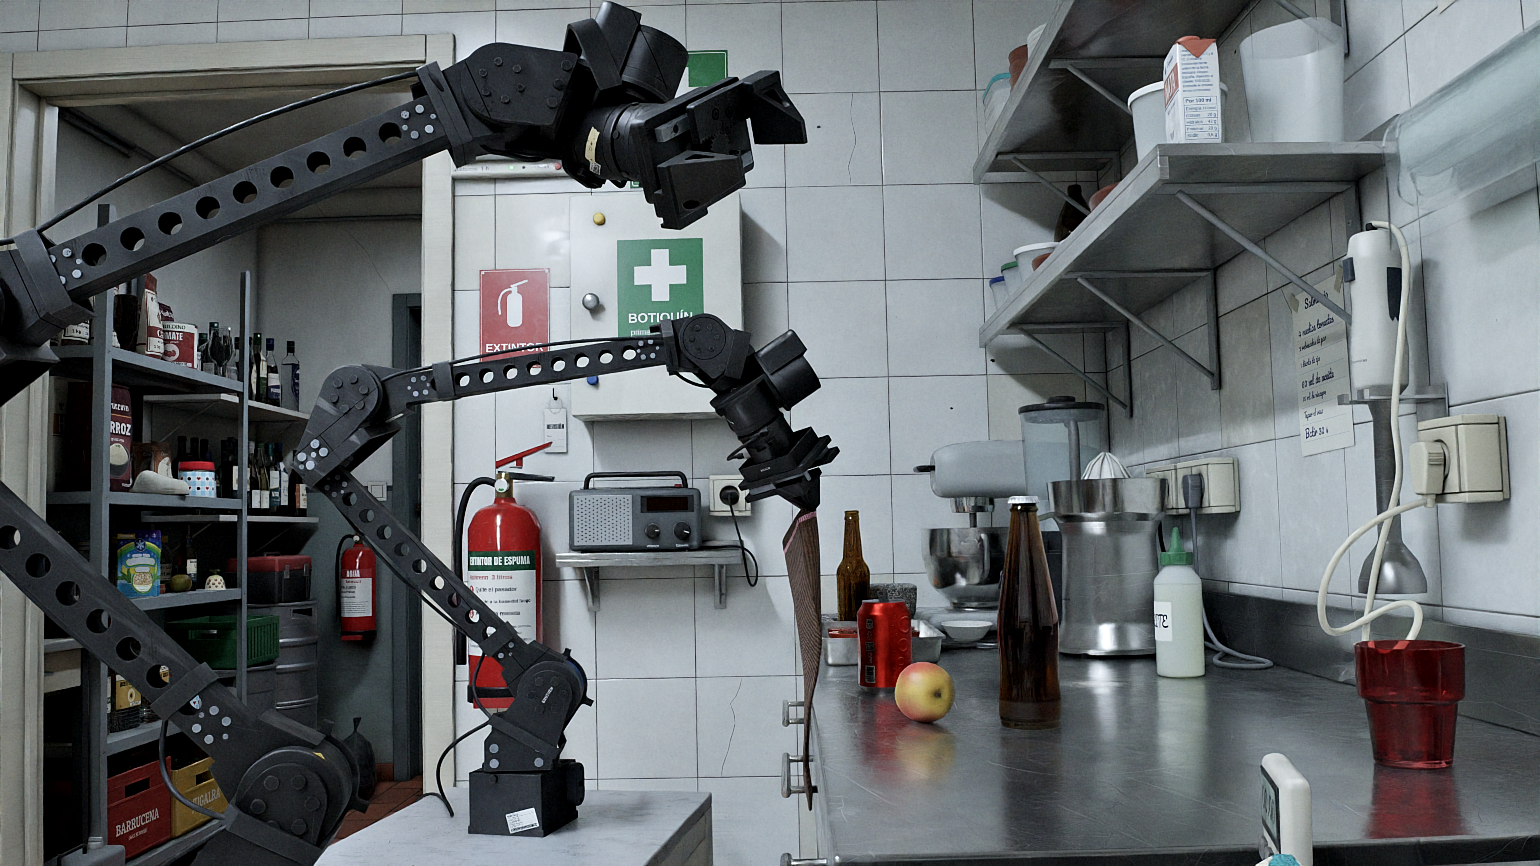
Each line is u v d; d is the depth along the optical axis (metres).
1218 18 1.736
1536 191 1.048
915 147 2.544
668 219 0.814
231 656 4.221
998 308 2.430
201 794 3.854
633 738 2.462
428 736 2.451
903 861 0.728
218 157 4.847
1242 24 1.717
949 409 2.503
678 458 2.502
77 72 2.562
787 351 1.371
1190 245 1.696
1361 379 1.227
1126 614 1.758
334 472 1.335
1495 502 1.124
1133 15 1.724
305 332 5.316
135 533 3.617
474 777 1.309
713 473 2.499
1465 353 1.170
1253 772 0.937
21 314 0.794
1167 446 2.115
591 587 2.448
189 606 4.648
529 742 1.301
